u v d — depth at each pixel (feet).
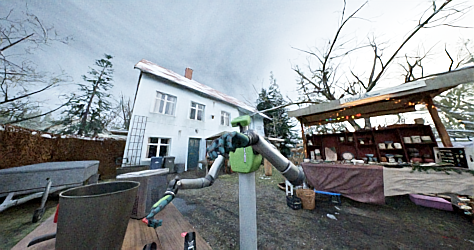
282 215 6.019
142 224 1.978
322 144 9.683
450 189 4.162
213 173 3.079
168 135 19.002
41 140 8.903
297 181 1.653
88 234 1.077
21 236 3.985
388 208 5.861
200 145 23.816
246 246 2.614
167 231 1.829
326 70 18.655
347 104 6.100
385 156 7.162
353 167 6.536
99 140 13.957
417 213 5.209
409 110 7.555
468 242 3.439
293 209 6.505
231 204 7.525
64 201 1.082
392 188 5.309
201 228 5.064
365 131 7.941
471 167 4.041
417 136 6.002
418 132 6.328
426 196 5.980
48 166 6.238
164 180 2.783
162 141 18.607
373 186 5.763
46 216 5.359
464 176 4.013
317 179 7.726
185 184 2.207
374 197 5.675
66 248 1.001
